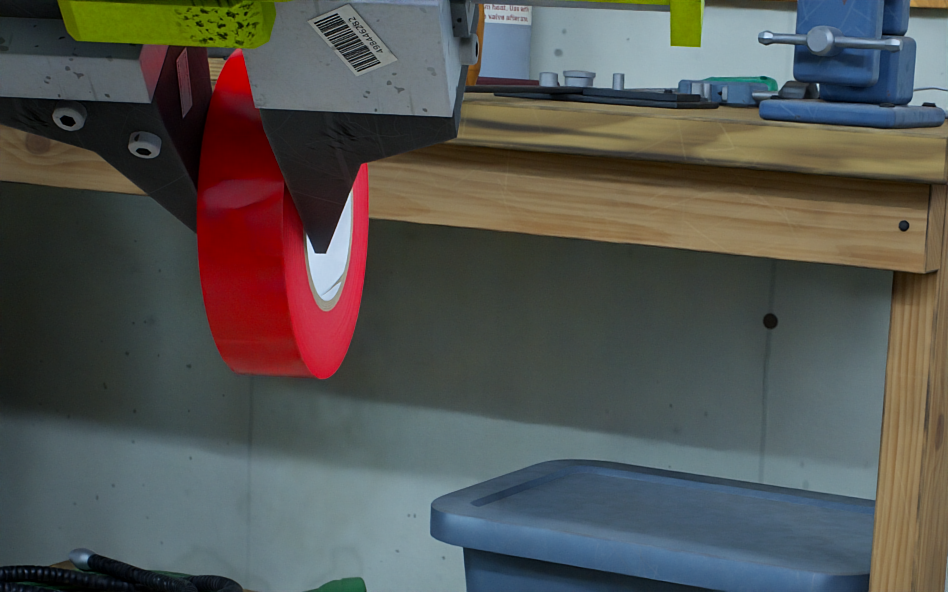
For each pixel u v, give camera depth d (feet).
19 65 1.261
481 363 7.129
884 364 6.536
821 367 6.624
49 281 7.839
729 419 6.781
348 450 7.403
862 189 5.071
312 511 7.506
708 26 6.608
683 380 6.828
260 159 1.386
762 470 6.760
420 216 5.587
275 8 1.210
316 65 1.245
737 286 6.700
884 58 5.240
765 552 5.790
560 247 6.939
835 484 6.664
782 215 5.165
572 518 6.065
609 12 6.740
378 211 5.639
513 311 7.048
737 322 6.719
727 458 6.805
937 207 5.061
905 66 5.299
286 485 7.535
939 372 5.260
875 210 5.065
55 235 7.795
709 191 5.235
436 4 1.201
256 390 7.527
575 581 5.939
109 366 7.783
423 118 1.287
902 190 5.030
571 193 5.394
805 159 5.015
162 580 7.261
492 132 5.350
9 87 1.276
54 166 6.063
